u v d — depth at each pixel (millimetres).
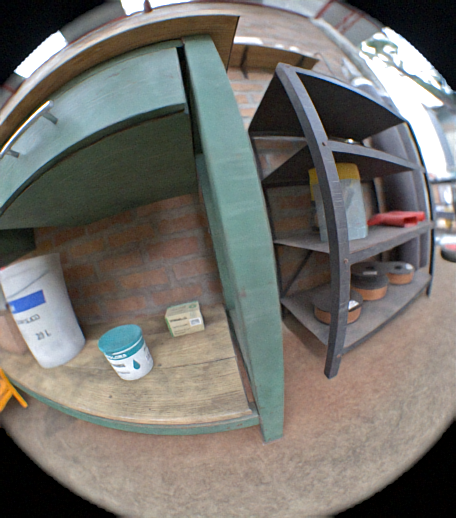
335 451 149
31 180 126
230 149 151
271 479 130
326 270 830
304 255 804
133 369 313
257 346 185
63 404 182
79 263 679
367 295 539
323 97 373
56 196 215
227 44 142
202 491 108
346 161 442
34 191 150
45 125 104
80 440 167
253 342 184
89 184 245
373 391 261
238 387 278
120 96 122
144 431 201
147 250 713
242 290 172
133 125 147
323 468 115
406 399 157
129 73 114
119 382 300
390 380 256
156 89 127
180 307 550
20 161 104
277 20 456
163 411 228
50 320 336
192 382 307
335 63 616
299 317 601
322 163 293
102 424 191
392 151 584
